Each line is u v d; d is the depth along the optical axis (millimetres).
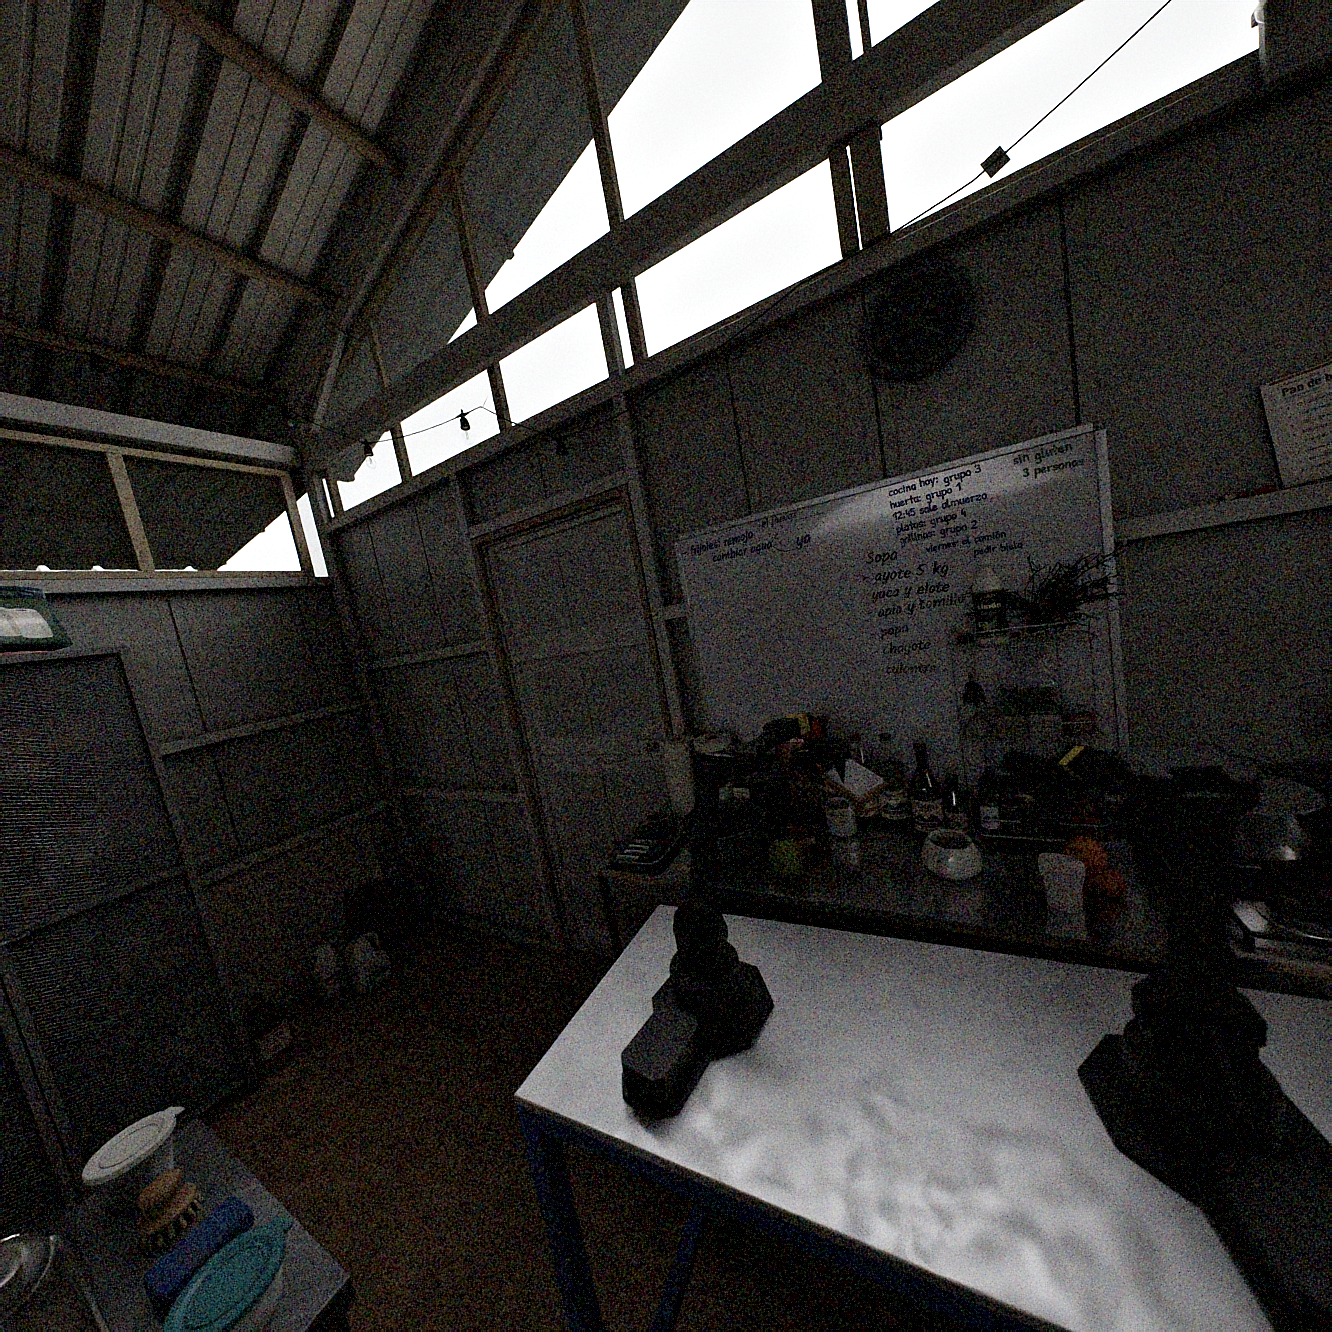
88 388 2279
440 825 2817
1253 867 954
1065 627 1201
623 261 1593
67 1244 744
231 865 2289
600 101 1598
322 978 2358
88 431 2039
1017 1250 474
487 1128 1609
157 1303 657
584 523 1943
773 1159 587
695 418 1628
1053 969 783
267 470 2576
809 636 1513
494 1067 1838
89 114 1552
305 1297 649
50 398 2249
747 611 1597
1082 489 1139
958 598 1300
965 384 1260
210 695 2321
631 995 884
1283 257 975
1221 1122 490
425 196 2014
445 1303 1193
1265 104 951
